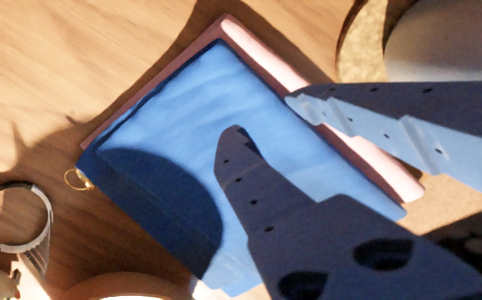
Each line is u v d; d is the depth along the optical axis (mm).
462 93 67
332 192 218
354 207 52
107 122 232
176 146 224
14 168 256
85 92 229
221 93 207
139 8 208
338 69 201
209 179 228
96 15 213
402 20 182
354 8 192
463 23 151
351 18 192
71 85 229
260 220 74
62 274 282
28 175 256
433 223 745
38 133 244
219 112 213
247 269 248
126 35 214
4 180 261
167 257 263
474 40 145
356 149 209
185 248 254
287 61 206
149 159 229
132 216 251
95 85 227
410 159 78
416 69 170
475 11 148
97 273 277
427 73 164
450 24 156
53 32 220
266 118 206
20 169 256
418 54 168
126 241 263
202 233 244
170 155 226
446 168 72
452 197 722
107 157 232
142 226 253
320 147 204
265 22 201
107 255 270
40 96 235
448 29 156
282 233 57
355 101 84
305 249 51
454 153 67
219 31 197
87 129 238
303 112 104
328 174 212
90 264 275
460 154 66
